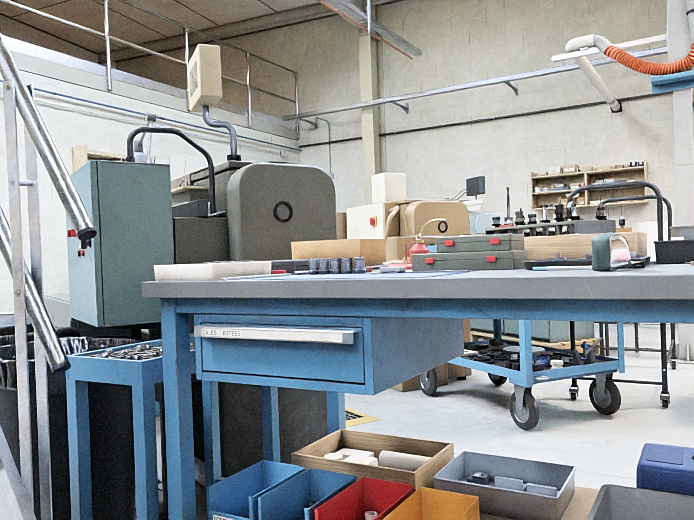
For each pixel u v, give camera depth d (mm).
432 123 9056
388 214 4231
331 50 9870
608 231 3275
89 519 1725
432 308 1199
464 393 3967
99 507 1863
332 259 1535
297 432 2379
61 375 1750
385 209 4220
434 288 1158
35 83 6251
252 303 1421
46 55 6363
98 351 1791
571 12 8051
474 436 3042
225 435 2221
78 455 1699
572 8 8044
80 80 6694
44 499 1518
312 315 1343
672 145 7528
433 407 3636
